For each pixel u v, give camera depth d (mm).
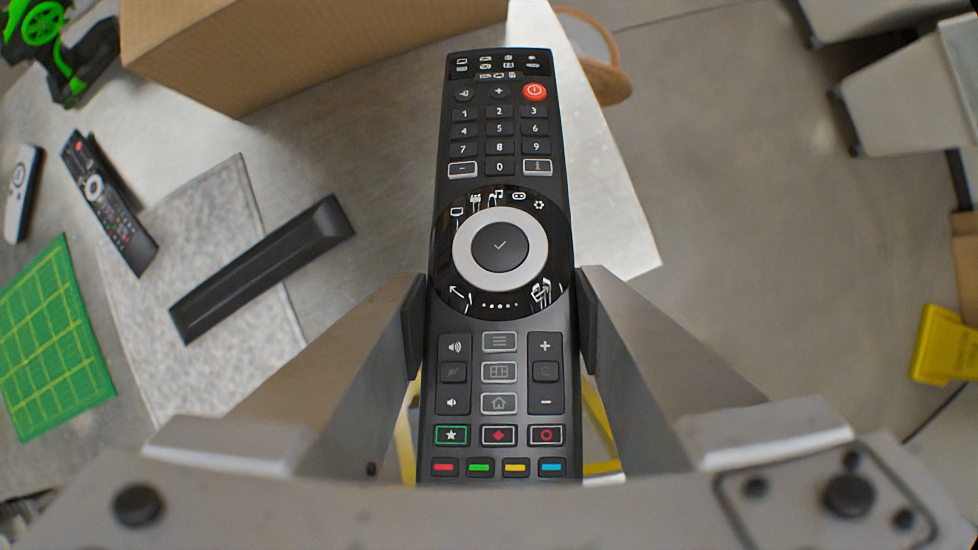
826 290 1369
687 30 1332
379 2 346
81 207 478
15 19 286
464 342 141
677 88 1345
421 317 145
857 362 1380
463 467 127
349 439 80
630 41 1340
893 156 1332
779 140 1345
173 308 457
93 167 452
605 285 131
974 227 1202
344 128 467
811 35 1317
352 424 82
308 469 59
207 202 469
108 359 487
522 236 154
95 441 495
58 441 498
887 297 1363
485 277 149
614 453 571
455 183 167
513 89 183
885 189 1341
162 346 479
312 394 80
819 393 1389
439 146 177
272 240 451
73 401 490
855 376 1383
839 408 1390
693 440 55
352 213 472
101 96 469
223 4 266
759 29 1323
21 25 297
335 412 74
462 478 126
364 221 472
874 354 1377
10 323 487
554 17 456
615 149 463
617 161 464
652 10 1331
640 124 1355
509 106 178
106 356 487
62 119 472
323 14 334
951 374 1162
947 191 1329
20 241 477
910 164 1331
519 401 133
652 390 75
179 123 469
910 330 1368
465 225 158
